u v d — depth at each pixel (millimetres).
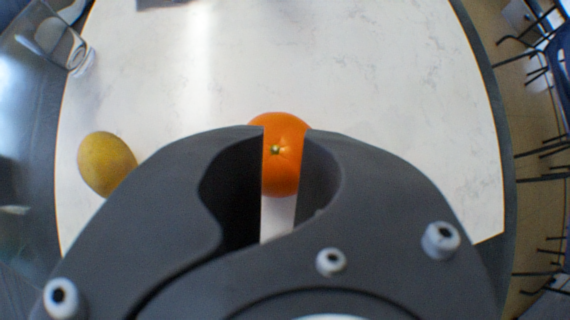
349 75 180
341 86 178
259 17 189
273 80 179
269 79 180
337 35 185
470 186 166
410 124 174
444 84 179
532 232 840
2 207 165
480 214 162
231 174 69
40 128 180
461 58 184
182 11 192
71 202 166
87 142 128
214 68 182
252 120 145
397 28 187
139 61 185
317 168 74
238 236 83
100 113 178
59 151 174
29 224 163
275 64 181
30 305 142
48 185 170
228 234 73
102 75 184
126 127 176
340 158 60
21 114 185
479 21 1042
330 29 186
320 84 179
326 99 177
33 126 181
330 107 176
